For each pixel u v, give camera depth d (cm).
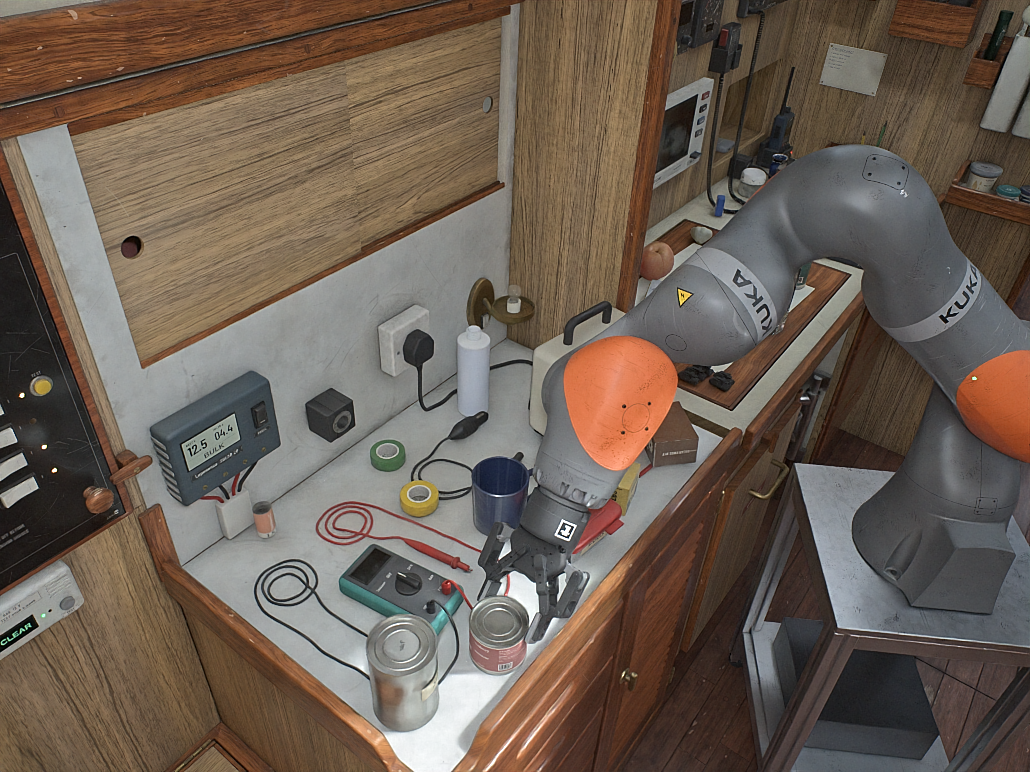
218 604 97.1
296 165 95.0
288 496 116.6
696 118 179.3
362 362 119.2
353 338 115.3
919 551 127.6
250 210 92.3
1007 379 104.5
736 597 206.5
